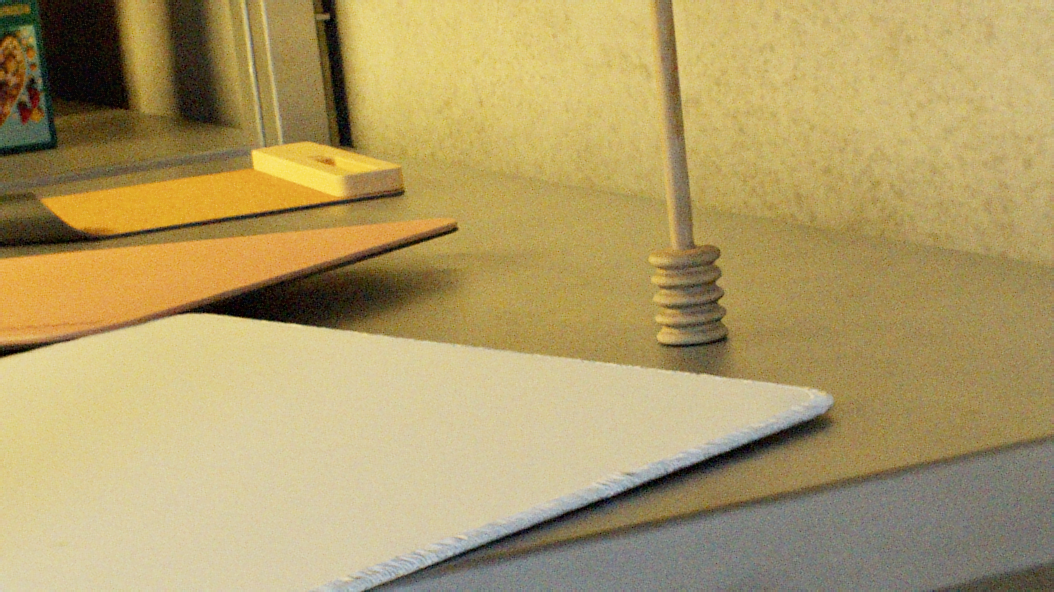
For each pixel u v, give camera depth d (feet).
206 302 2.592
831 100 3.002
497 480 1.806
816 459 1.822
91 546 1.737
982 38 2.668
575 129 3.761
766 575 1.735
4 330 2.578
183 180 4.317
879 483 1.762
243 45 4.872
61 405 2.178
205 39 5.719
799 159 3.104
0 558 1.729
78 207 4.076
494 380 2.116
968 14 2.686
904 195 2.878
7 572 1.695
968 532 1.792
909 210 2.873
